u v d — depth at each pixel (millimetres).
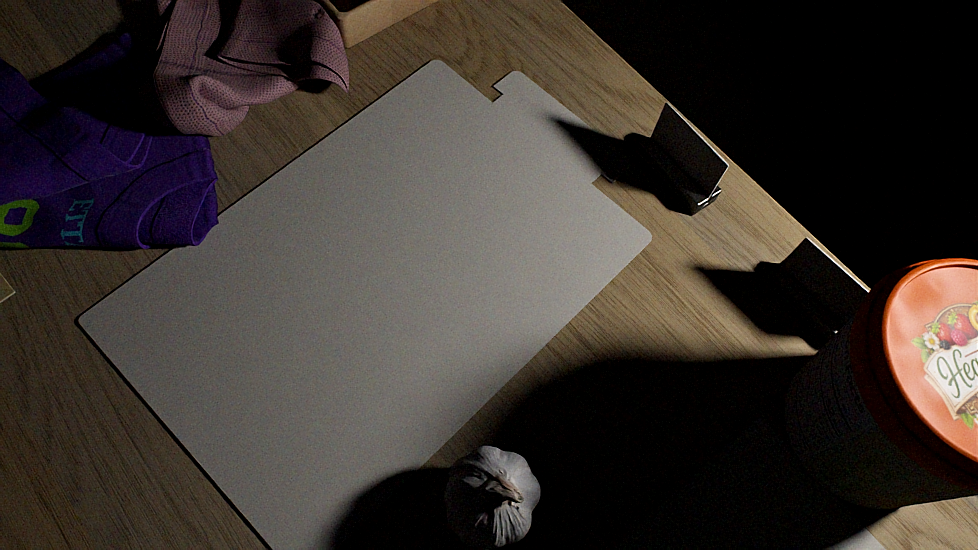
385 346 446
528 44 556
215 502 403
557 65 549
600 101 537
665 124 489
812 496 421
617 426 434
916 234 1599
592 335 458
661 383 447
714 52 1787
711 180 479
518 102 530
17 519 393
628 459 426
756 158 1660
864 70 1791
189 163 482
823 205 1616
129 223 452
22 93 484
